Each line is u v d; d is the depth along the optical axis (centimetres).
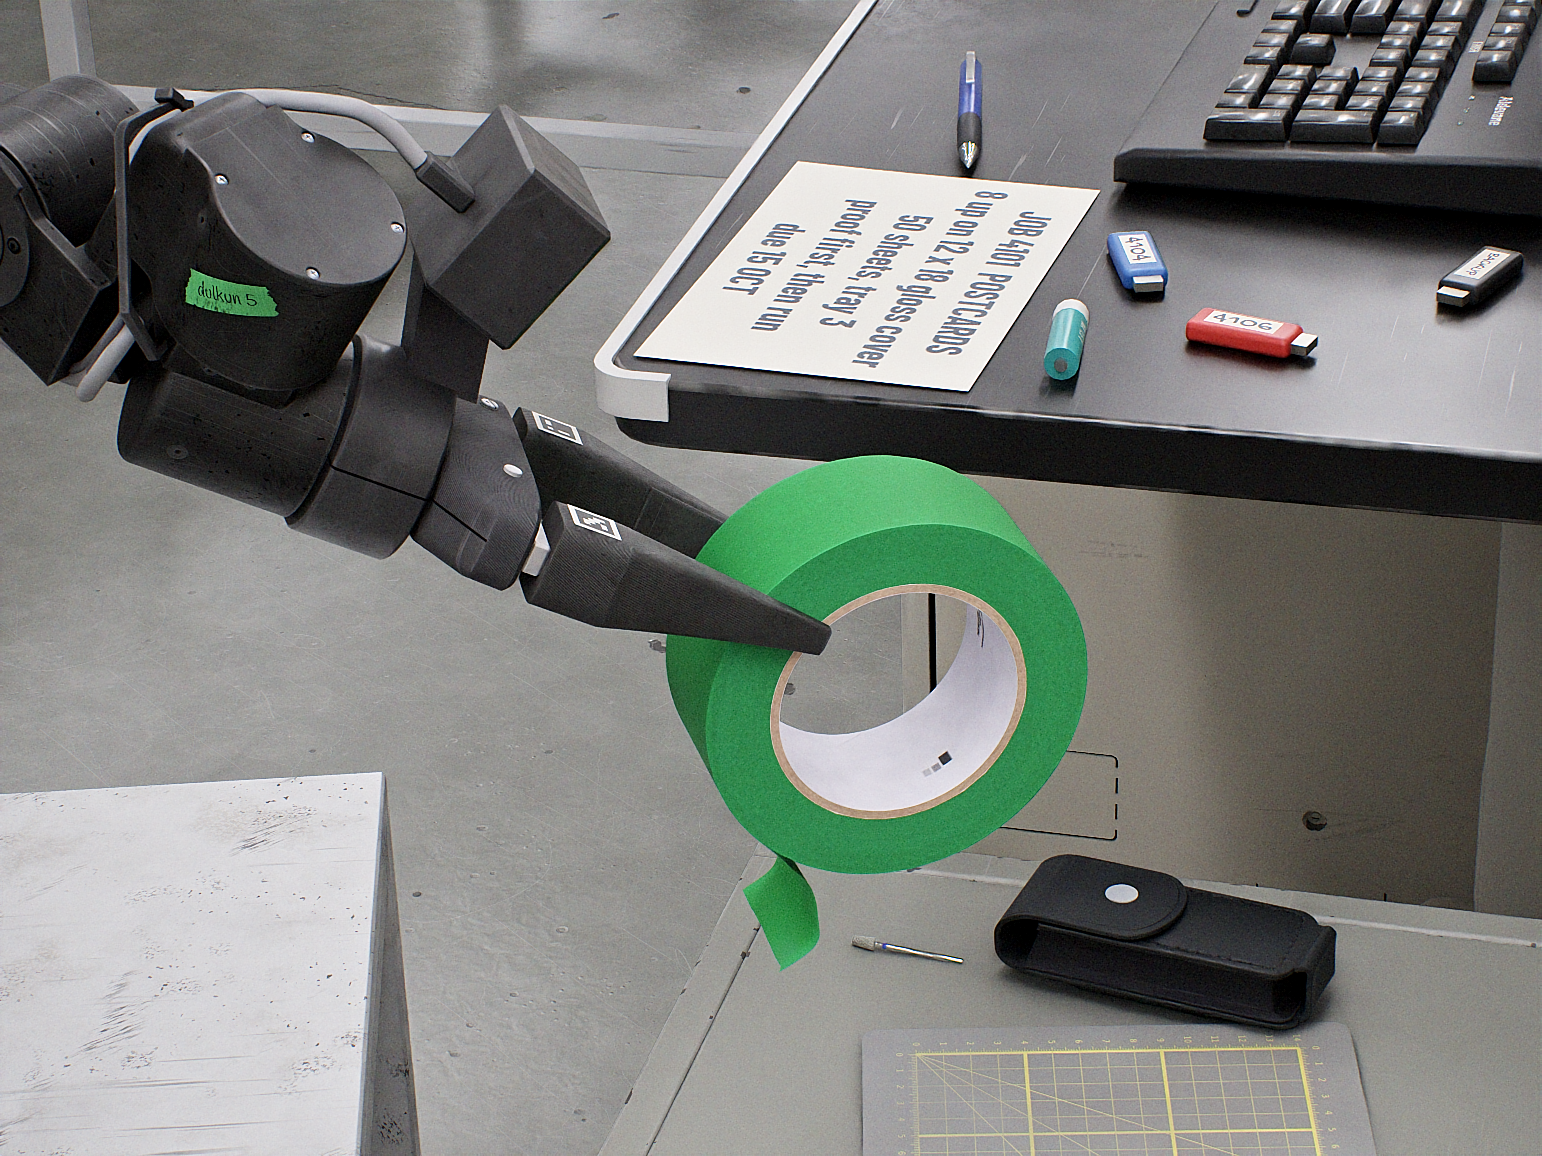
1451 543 246.5
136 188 103.4
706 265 158.0
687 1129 133.8
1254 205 161.9
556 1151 259.6
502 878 291.4
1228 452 142.5
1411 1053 136.5
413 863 293.8
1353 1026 138.1
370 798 155.1
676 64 455.2
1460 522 245.6
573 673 320.3
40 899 149.0
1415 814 256.7
